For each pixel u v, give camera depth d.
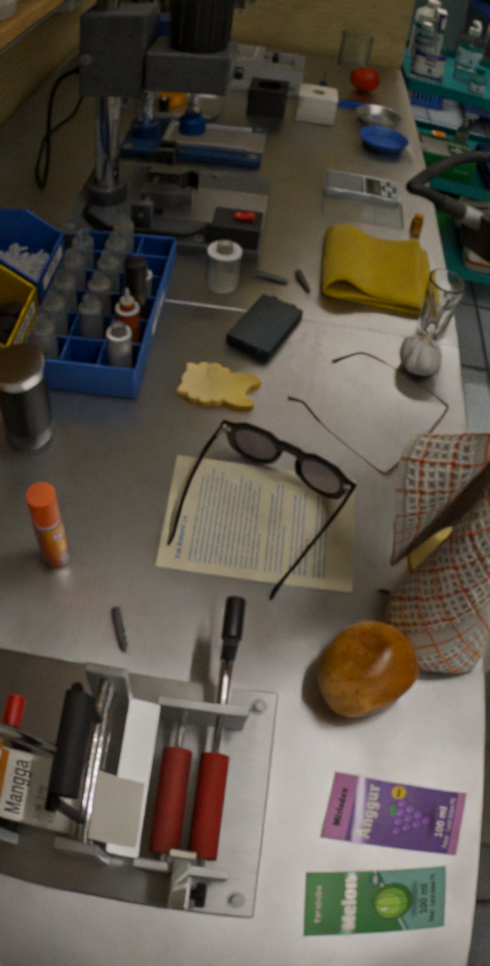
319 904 0.491
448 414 0.791
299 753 0.567
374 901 0.493
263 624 0.631
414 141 1.181
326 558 0.673
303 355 0.820
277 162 1.071
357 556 0.678
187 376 0.774
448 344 0.859
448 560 0.535
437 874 0.508
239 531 0.681
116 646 0.606
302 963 0.459
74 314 0.769
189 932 0.470
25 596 0.623
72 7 0.995
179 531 0.675
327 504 0.707
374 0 1.282
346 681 0.554
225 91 0.759
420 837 0.528
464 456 0.480
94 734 0.464
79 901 0.475
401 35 1.355
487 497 0.494
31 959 0.437
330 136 1.149
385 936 0.476
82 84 0.763
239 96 1.221
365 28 1.355
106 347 0.754
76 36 1.181
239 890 0.486
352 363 0.820
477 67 1.561
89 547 0.658
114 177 0.911
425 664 0.595
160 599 0.636
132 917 0.472
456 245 2.202
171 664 0.602
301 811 0.538
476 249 0.368
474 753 0.575
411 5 1.276
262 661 0.611
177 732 0.523
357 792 0.549
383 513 0.708
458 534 0.523
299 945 0.469
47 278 0.832
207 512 0.690
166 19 0.871
